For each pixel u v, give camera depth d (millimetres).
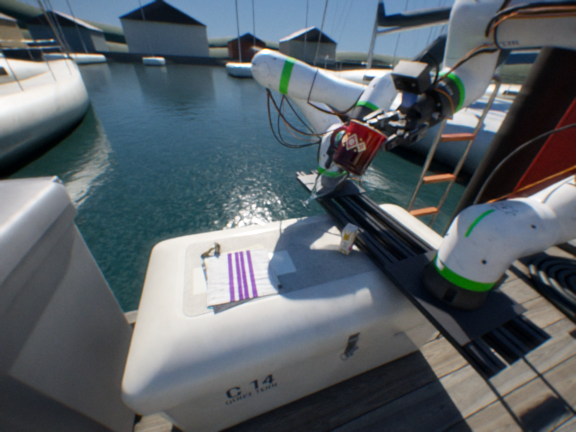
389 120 517
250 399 724
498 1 393
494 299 588
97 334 675
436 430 879
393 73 462
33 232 467
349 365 864
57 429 513
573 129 1173
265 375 641
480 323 530
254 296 612
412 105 495
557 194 484
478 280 507
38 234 479
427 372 1048
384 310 657
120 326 824
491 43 432
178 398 510
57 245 555
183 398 518
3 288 391
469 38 459
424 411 927
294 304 609
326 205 973
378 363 998
